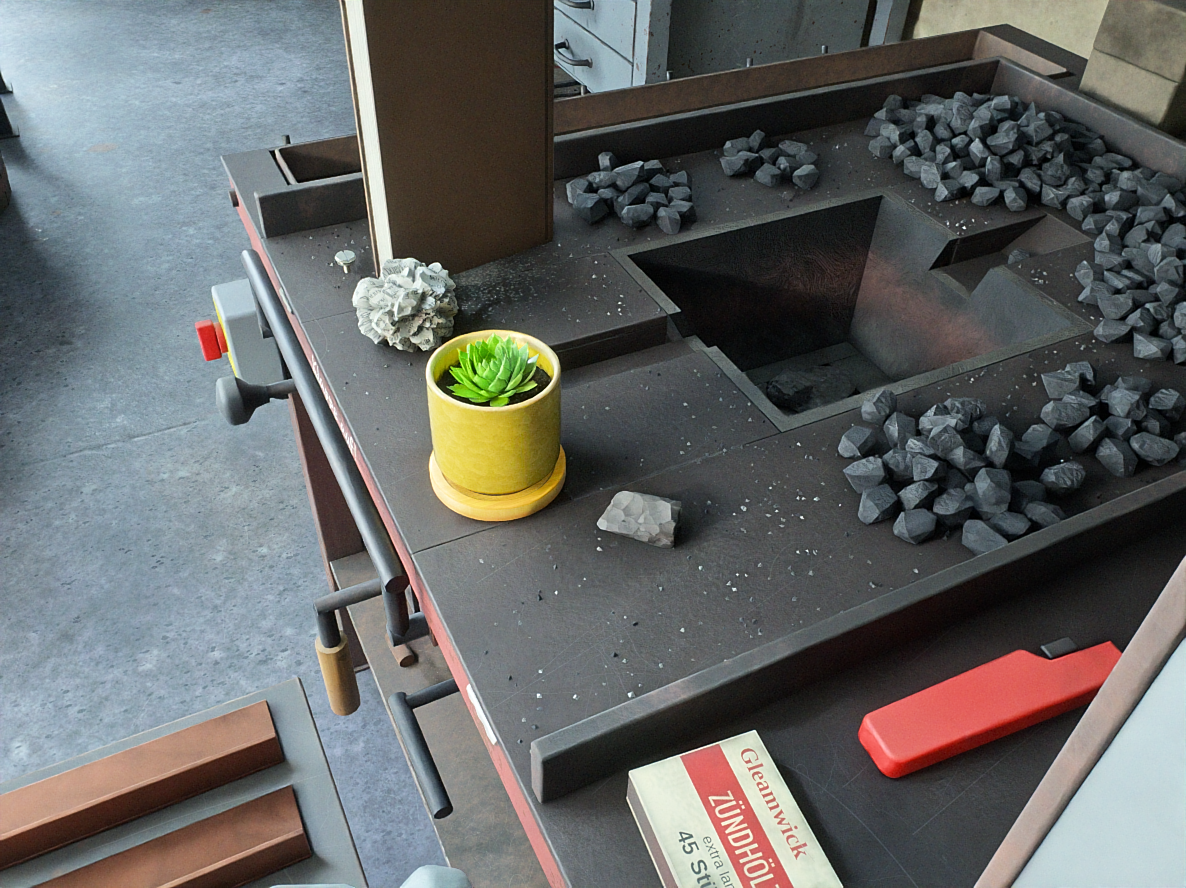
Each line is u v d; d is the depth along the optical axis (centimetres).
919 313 90.2
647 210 88.3
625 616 55.6
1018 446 65.2
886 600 52.0
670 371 73.0
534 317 77.8
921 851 45.9
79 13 351.4
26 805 47.9
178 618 152.6
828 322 94.8
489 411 55.5
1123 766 11.9
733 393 71.2
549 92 77.7
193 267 228.1
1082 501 63.8
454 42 70.2
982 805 47.7
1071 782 12.6
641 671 53.0
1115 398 68.5
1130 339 77.8
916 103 108.3
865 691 52.4
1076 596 57.8
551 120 79.3
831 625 50.6
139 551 162.6
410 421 67.9
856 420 69.3
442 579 57.4
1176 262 79.3
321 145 99.7
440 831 102.6
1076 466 64.0
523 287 81.0
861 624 50.8
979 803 47.8
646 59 175.4
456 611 55.7
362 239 86.0
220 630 151.1
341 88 308.1
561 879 46.8
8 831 46.9
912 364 90.0
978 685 50.8
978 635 55.4
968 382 73.0
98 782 48.9
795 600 56.9
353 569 129.0
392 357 73.3
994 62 112.0
